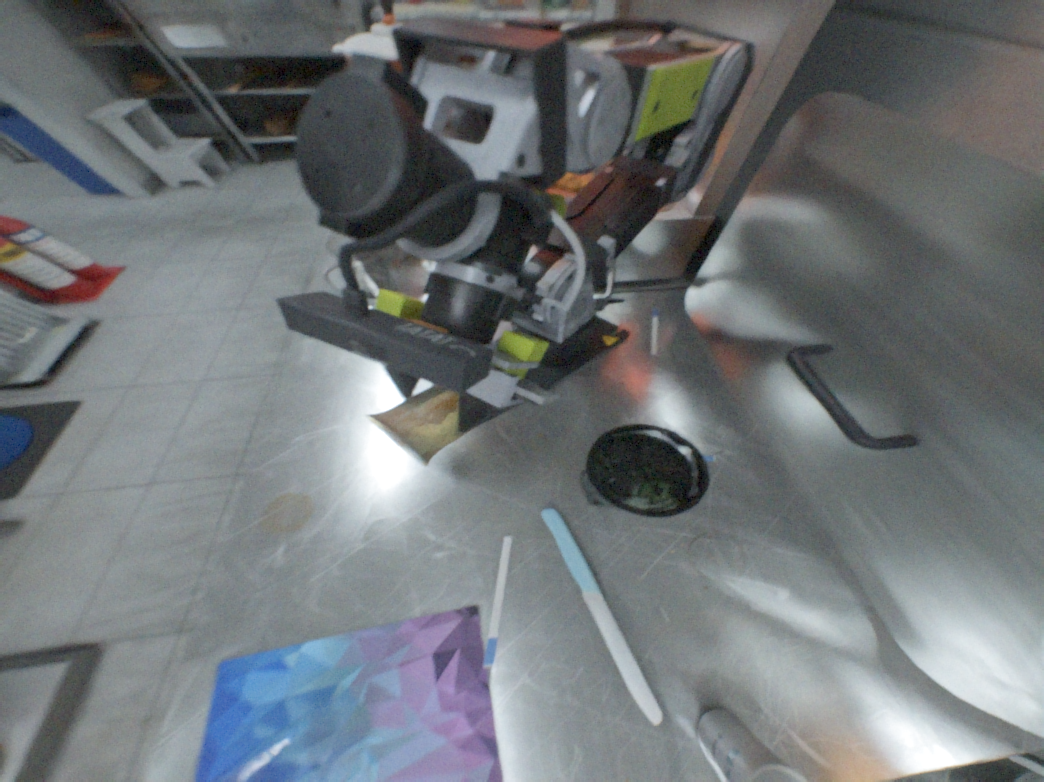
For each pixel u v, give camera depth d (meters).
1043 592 0.175
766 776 0.217
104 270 1.816
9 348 1.371
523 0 2.472
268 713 0.246
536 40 0.120
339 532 0.321
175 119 2.413
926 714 0.251
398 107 0.110
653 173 0.304
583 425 0.391
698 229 0.445
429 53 0.147
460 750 0.236
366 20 2.110
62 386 1.410
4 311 1.367
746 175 0.470
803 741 0.242
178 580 1.003
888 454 0.240
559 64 0.126
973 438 0.191
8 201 2.305
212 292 1.771
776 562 0.309
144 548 1.053
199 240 2.052
